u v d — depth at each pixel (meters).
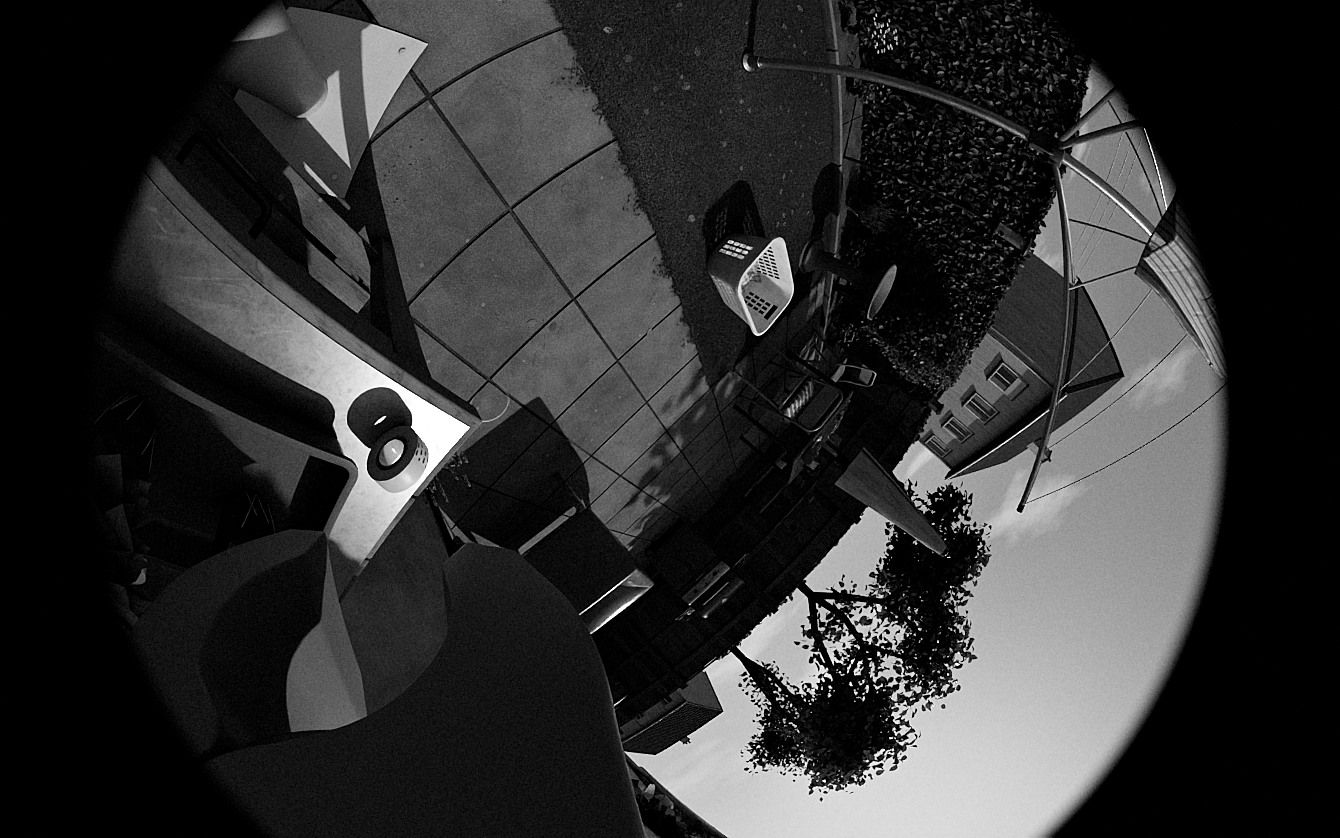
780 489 4.275
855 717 4.415
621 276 1.363
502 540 1.974
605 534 1.687
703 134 1.085
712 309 1.912
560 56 0.592
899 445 4.351
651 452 2.543
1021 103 0.498
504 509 1.806
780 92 1.082
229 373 0.109
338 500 0.195
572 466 1.994
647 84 0.803
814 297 2.774
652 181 1.128
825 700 4.833
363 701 0.060
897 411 4.113
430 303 0.906
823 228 2.131
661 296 1.594
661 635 4.299
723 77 0.909
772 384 3.231
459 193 0.745
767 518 4.327
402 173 0.592
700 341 2.043
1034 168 0.744
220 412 0.093
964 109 0.454
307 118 0.287
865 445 4.531
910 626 5.246
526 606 0.055
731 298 1.735
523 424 1.527
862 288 1.999
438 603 0.743
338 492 0.196
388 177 0.572
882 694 4.784
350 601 0.493
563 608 0.057
